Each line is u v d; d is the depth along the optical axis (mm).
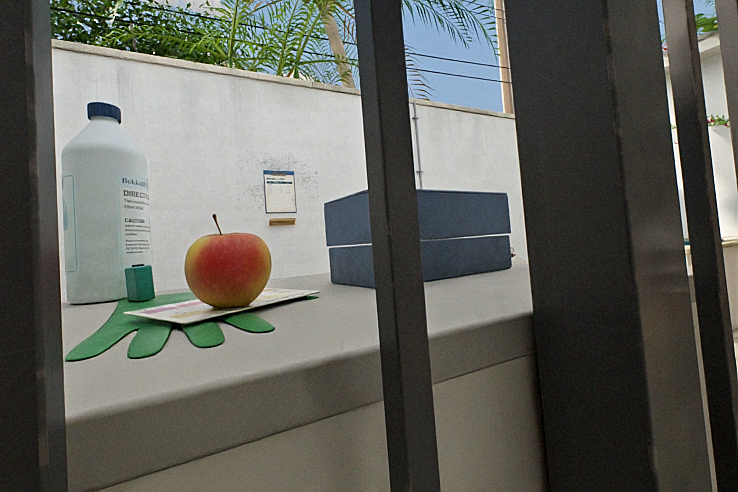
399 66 116
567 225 163
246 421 120
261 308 265
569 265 163
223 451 118
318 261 2572
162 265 2110
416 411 109
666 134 161
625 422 145
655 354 142
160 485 109
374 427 144
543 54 170
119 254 390
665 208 155
